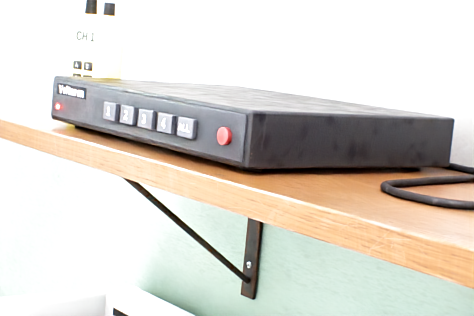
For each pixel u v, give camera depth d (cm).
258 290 114.4
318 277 106.1
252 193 66.8
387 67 98.2
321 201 63.4
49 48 157.2
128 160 79.7
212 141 75.2
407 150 82.5
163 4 130.7
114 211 140.7
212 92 91.0
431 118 83.7
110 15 101.8
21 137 95.7
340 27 103.6
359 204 63.6
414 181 74.6
